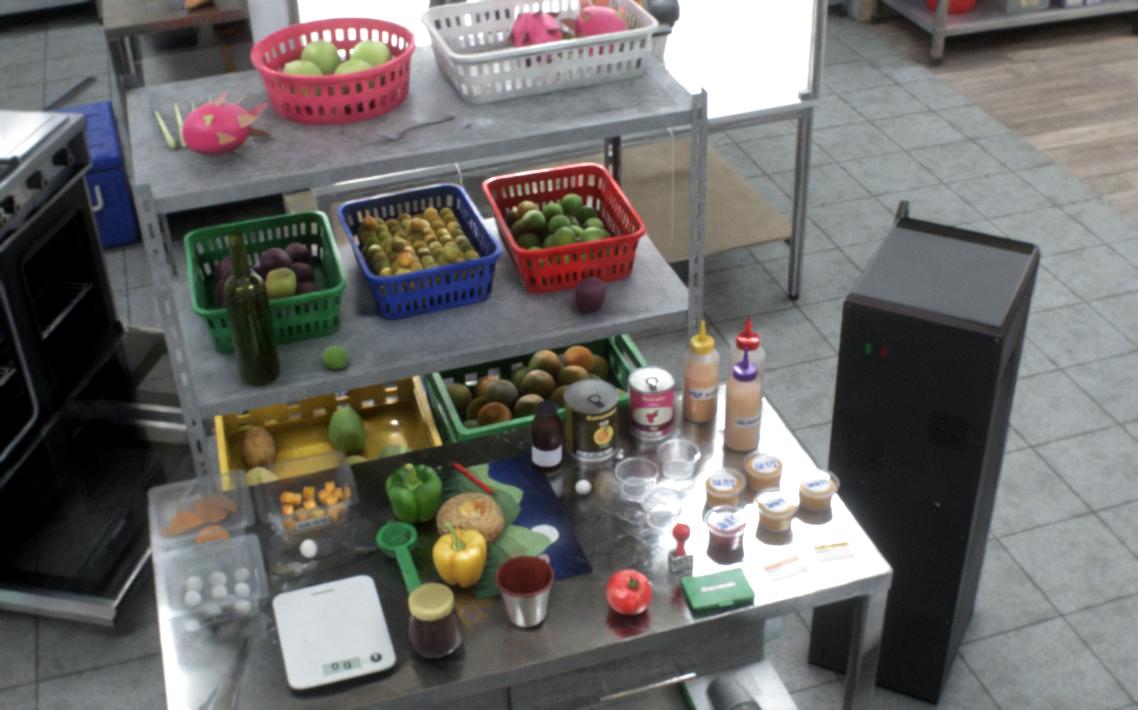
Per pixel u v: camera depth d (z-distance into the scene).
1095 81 5.940
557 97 2.513
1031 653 3.202
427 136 2.395
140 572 3.278
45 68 6.509
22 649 3.332
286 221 2.836
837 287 4.588
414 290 2.654
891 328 2.632
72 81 6.355
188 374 2.429
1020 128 5.562
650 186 4.742
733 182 4.746
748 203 4.616
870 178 5.234
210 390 2.514
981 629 3.275
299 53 2.618
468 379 4.224
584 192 2.998
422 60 2.687
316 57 2.540
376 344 2.620
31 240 3.704
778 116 4.140
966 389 2.621
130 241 5.000
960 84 5.946
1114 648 3.201
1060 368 4.156
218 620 2.247
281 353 2.607
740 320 4.442
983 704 3.081
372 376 2.550
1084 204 5.011
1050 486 3.701
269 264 2.690
